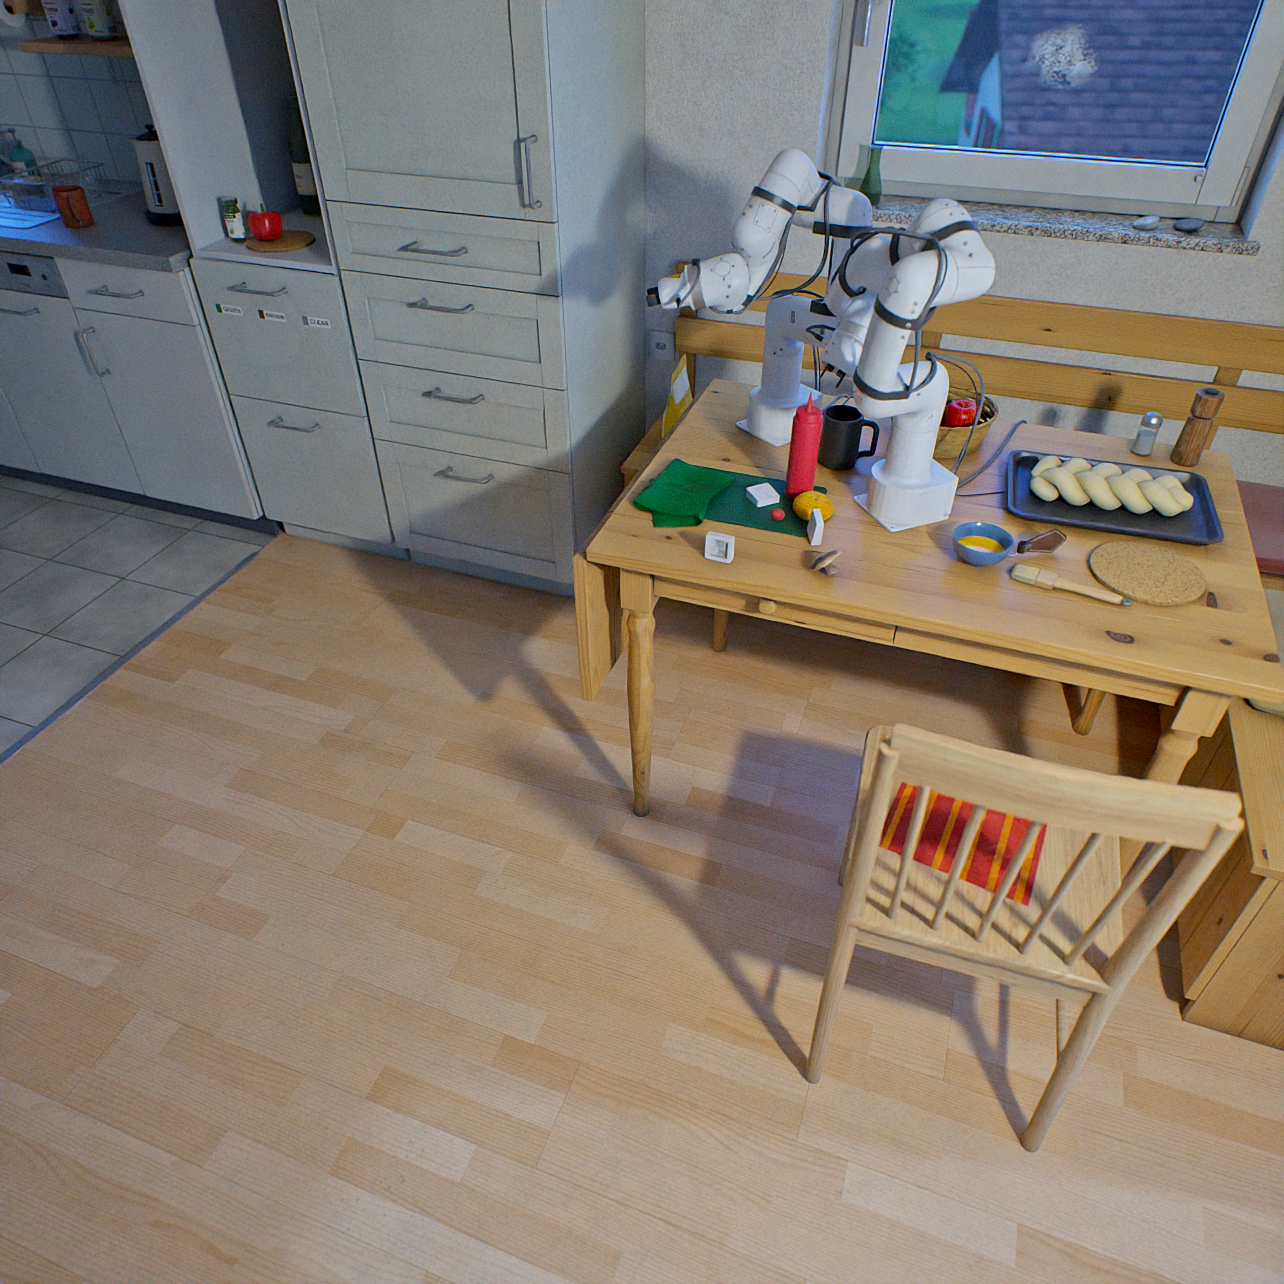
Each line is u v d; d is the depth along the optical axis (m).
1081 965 1.333
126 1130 1.606
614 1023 1.751
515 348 2.286
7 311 2.732
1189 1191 1.520
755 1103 1.635
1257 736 1.695
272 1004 1.785
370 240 2.248
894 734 1.105
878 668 2.538
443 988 1.809
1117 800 1.043
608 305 2.444
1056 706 2.416
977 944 1.361
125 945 1.887
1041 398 2.440
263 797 2.192
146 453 2.954
